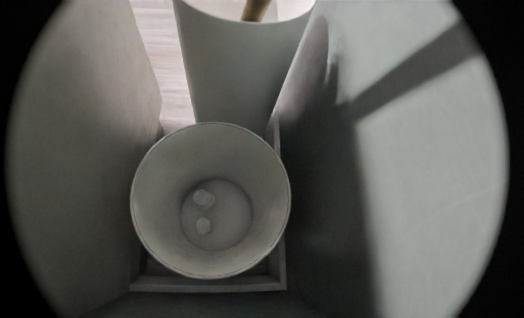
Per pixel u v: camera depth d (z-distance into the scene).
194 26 0.255
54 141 0.210
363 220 0.222
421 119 0.154
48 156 0.201
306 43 0.407
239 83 0.328
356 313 0.217
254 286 0.461
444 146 0.135
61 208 0.223
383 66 0.197
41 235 0.188
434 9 0.134
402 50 0.172
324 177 0.316
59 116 0.215
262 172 0.464
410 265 0.156
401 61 0.174
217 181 0.650
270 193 0.456
